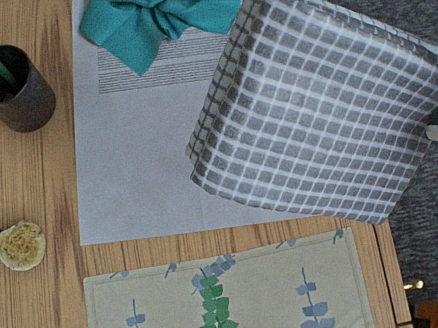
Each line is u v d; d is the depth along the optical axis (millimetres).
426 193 1354
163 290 571
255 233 590
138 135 628
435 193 1354
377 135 356
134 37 666
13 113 571
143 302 568
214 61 656
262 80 312
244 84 314
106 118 635
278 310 563
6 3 692
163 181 610
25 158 622
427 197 1351
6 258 542
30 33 676
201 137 367
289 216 595
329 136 340
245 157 334
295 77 316
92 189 608
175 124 631
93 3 655
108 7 656
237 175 339
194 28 672
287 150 338
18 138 630
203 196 604
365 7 1532
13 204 604
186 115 635
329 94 326
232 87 323
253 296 568
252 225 593
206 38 667
